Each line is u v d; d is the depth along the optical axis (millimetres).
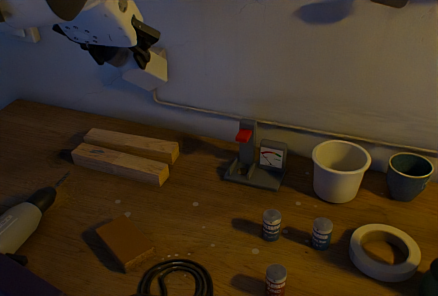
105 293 793
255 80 1001
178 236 888
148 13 995
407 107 918
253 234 888
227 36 960
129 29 606
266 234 863
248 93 1029
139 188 1000
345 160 974
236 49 971
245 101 1045
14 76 1267
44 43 1155
